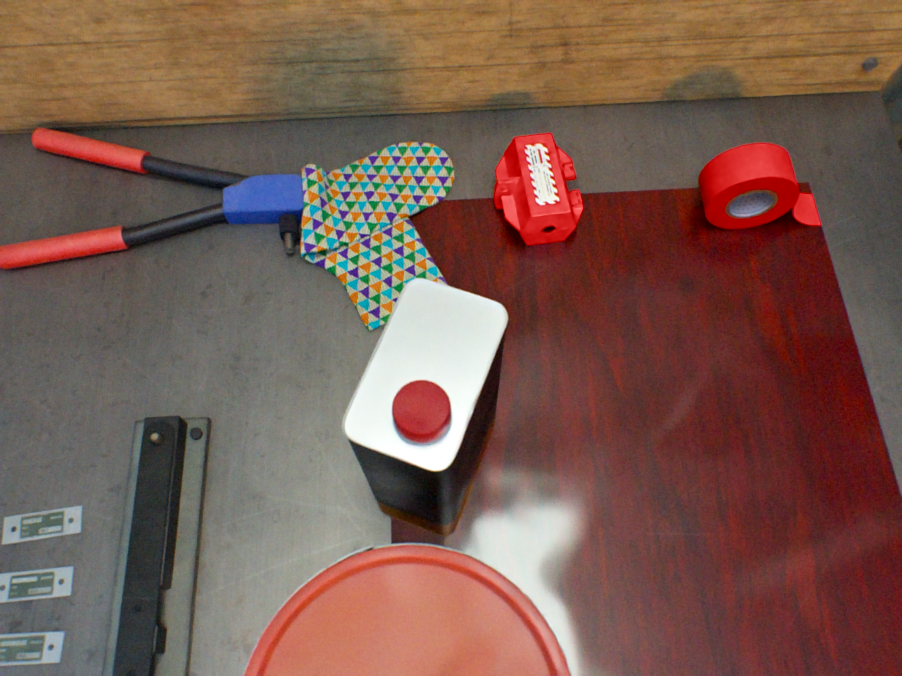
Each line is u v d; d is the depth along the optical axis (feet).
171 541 1.854
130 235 2.228
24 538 1.919
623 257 2.227
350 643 1.376
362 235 2.251
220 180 2.308
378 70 2.285
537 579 1.856
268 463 1.993
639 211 2.293
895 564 1.856
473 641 1.373
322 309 2.178
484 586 1.412
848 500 1.922
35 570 1.887
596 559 1.873
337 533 1.914
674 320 2.140
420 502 1.628
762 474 1.954
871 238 2.242
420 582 1.417
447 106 2.440
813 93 2.463
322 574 1.413
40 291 2.219
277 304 2.187
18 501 1.963
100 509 1.950
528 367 2.089
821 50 2.294
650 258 2.224
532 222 2.132
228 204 2.247
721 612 1.817
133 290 2.215
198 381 2.093
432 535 1.905
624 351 2.103
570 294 2.180
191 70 2.250
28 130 2.451
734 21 2.176
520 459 1.982
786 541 1.883
